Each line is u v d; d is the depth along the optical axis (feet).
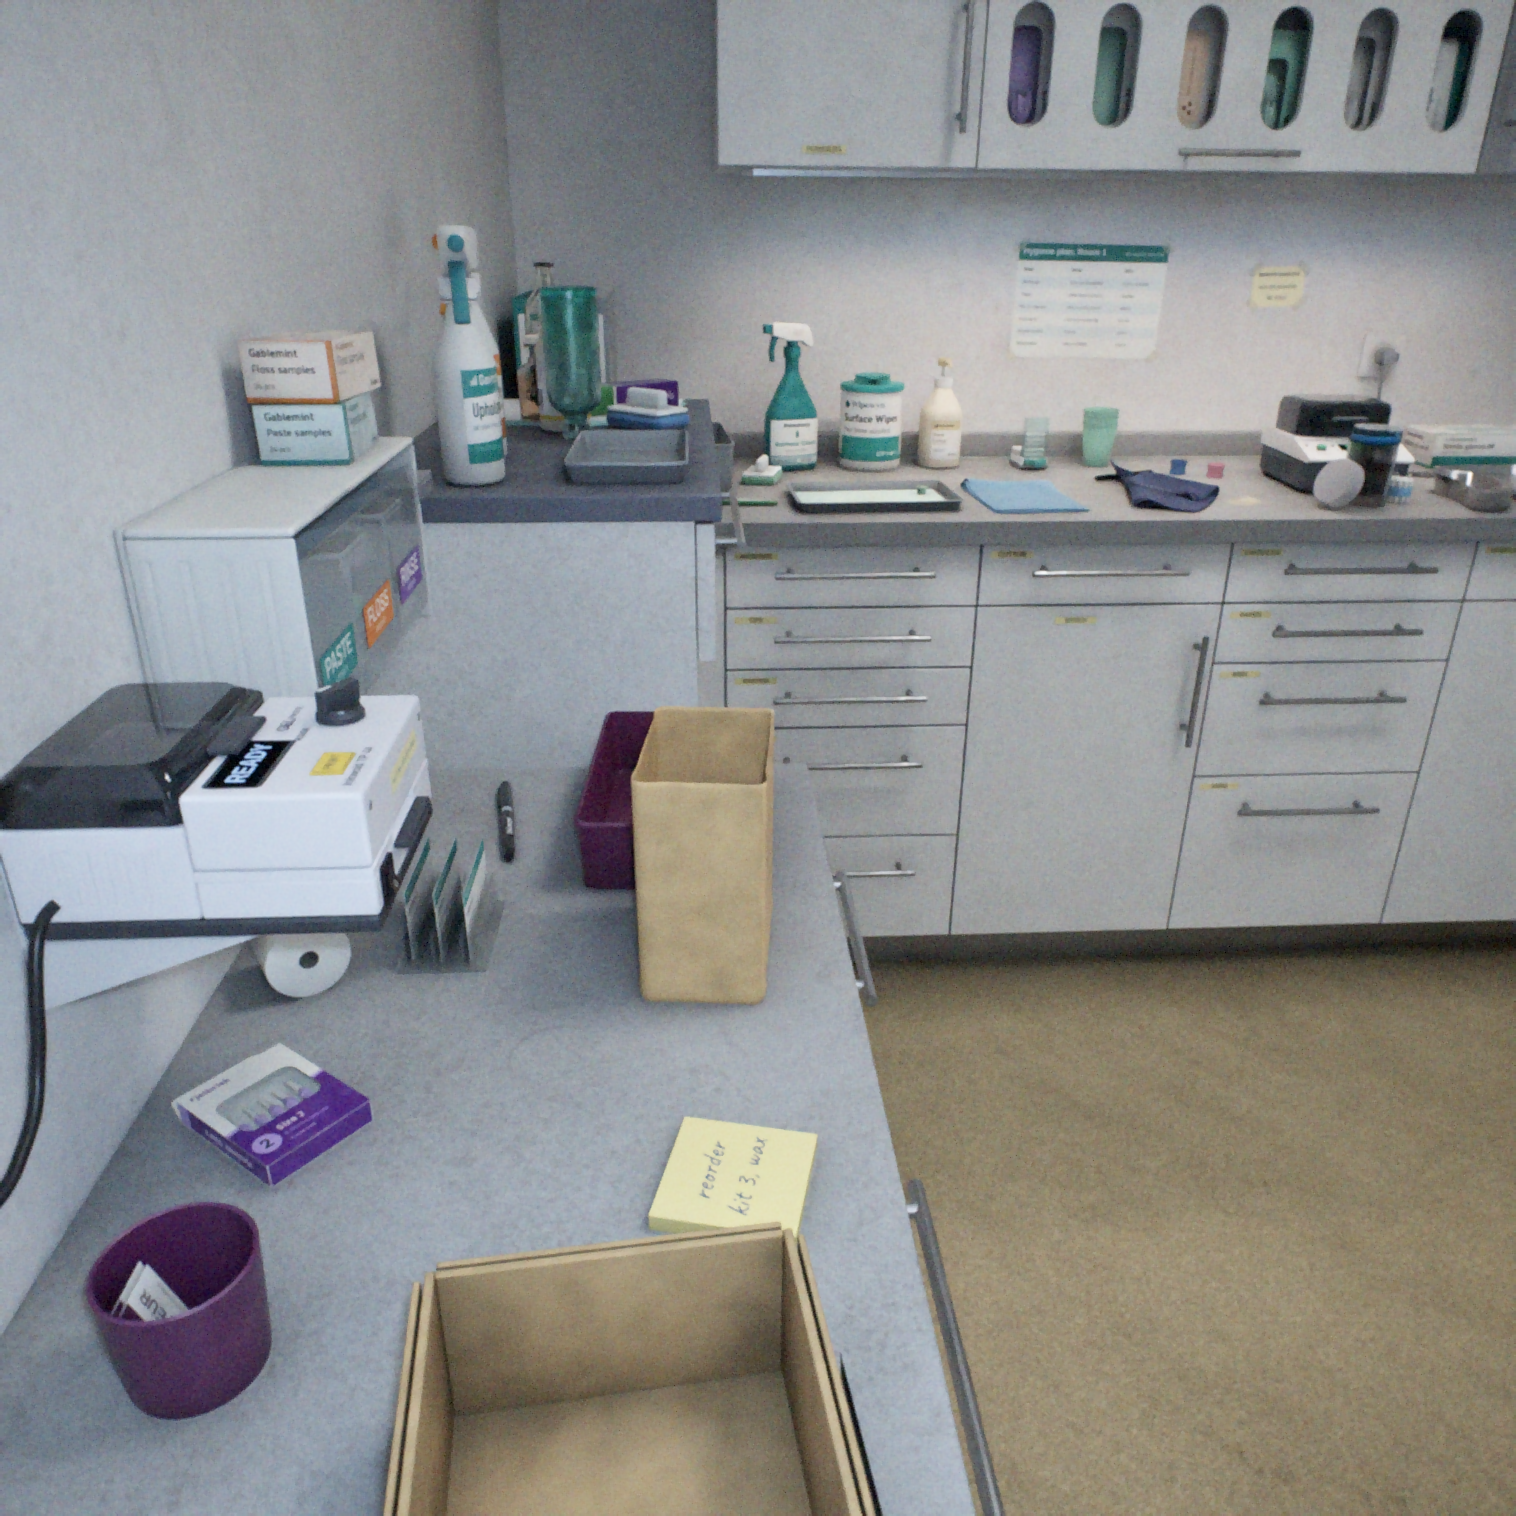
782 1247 1.639
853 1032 2.497
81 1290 1.880
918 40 6.148
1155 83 6.296
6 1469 1.609
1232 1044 7.017
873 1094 2.318
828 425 7.976
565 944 2.796
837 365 7.820
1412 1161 6.141
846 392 7.458
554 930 2.852
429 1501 1.412
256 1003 2.576
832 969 2.709
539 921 2.888
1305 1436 4.734
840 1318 1.840
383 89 4.269
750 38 6.100
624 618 3.811
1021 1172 6.052
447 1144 2.184
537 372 4.681
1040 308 7.743
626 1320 1.647
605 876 3.007
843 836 7.160
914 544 6.338
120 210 2.267
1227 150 6.346
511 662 3.849
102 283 2.192
